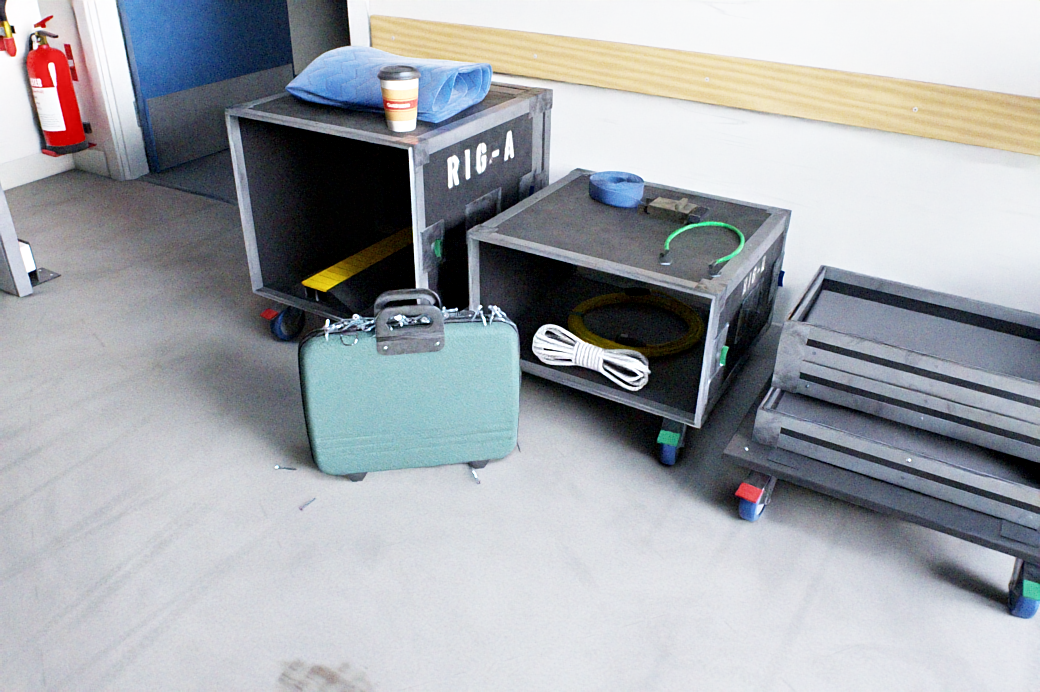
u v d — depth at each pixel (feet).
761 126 6.244
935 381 4.727
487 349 5.231
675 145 6.662
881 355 4.829
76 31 9.929
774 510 5.347
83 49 9.927
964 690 4.156
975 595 4.718
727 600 4.680
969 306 5.345
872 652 4.367
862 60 5.688
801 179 6.260
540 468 5.691
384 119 5.977
